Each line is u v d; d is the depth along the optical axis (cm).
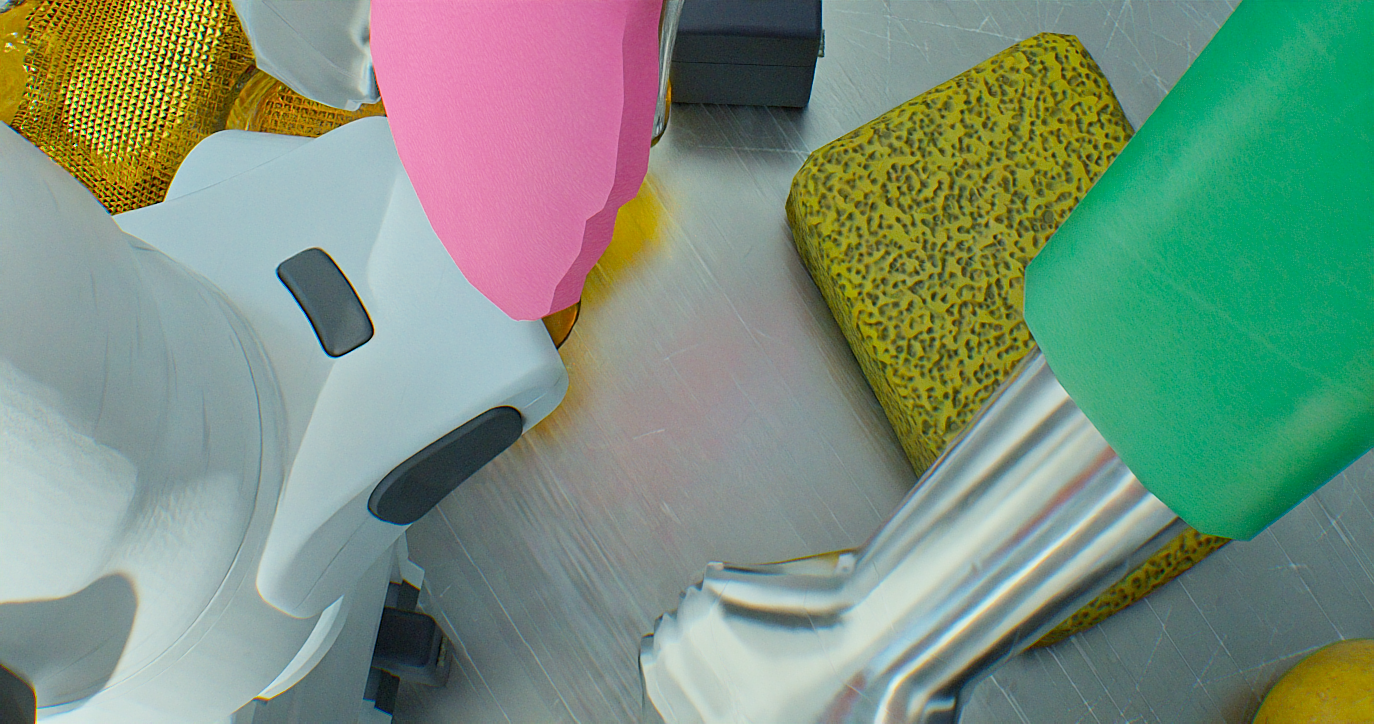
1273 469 15.5
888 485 63.9
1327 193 13.6
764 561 63.2
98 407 35.6
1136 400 16.3
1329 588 63.0
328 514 42.2
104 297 36.1
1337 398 14.5
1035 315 16.9
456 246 25.6
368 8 29.7
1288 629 62.6
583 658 62.3
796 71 64.6
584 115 21.4
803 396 64.7
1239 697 62.0
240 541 40.9
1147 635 62.6
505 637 62.5
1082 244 16.1
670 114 67.4
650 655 28.6
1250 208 14.2
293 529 41.9
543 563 63.2
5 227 33.6
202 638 41.2
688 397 64.7
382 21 25.6
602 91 21.0
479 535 63.4
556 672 62.2
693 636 26.6
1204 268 14.9
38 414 34.1
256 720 48.4
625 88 20.9
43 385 34.1
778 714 25.3
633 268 65.9
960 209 61.9
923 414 60.4
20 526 34.6
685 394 64.8
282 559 41.8
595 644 62.5
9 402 33.4
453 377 43.5
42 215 35.0
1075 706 61.9
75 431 35.0
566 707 61.9
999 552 19.5
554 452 64.2
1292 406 14.9
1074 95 63.0
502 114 23.0
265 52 32.9
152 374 37.4
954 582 20.4
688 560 63.2
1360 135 13.1
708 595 25.9
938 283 61.2
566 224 22.9
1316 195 13.7
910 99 67.6
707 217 66.4
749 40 62.5
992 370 60.5
